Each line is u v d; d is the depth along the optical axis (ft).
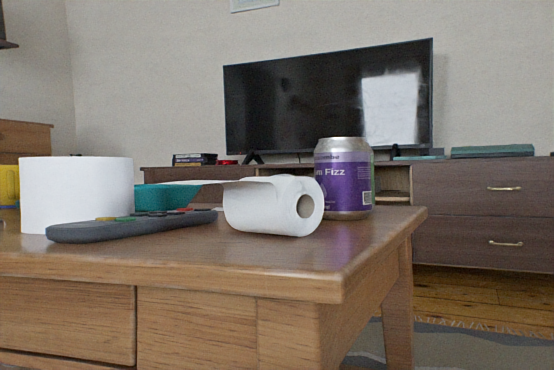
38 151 6.766
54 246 1.244
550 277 5.737
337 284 0.842
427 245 5.147
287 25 7.324
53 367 1.252
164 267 0.990
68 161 1.507
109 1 8.661
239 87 6.797
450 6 6.404
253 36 7.560
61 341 1.240
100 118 8.876
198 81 8.001
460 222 5.008
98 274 1.060
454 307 4.498
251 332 1.023
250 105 6.737
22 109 8.121
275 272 0.890
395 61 5.914
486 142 6.270
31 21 8.384
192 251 1.100
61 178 1.504
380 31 6.767
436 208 5.095
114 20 8.640
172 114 8.238
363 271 0.987
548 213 4.701
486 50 6.246
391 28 6.706
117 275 1.039
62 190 1.506
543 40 6.006
